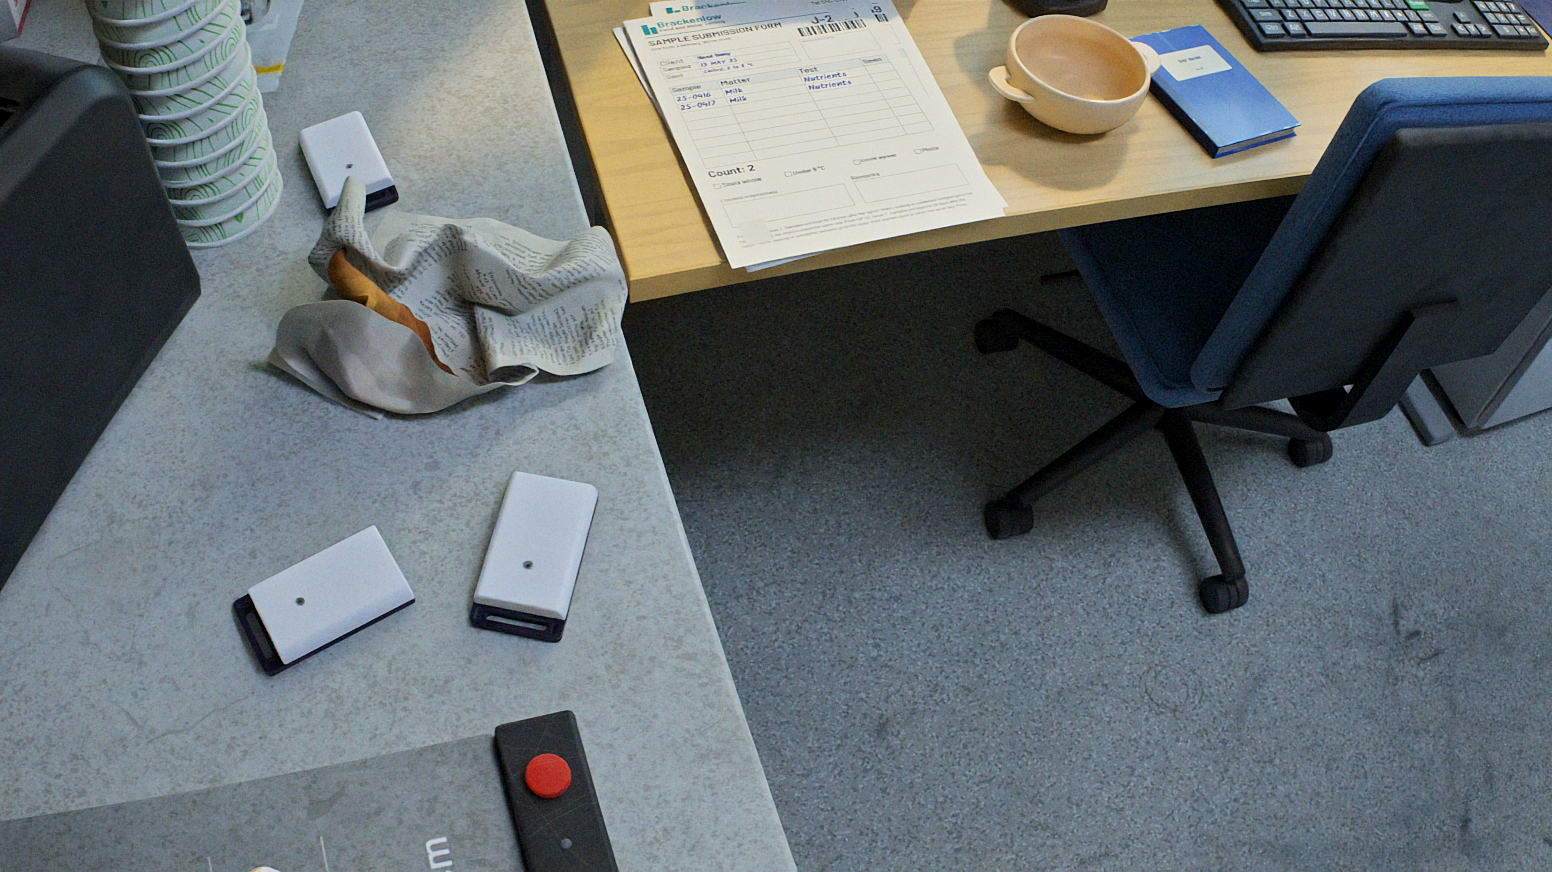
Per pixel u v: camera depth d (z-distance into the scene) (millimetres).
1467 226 1003
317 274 664
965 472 1721
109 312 555
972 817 1437
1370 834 1444
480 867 471
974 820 1435
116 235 544
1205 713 1535
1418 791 1481
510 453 608
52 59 504
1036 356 1850
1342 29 1126
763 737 1478
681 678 548
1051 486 1621
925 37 1066
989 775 1470
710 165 940
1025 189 963
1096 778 1475
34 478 527
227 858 459
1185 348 1273
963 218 928
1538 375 1688
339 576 547
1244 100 1042
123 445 590
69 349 532
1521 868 1415
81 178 506
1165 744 1507
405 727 522
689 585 575
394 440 606
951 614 1594
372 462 598
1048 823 1438
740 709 543
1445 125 895
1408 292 1084
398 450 603
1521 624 1641
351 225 599
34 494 530
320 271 602
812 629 1567
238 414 607
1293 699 1553
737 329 1832
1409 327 1121
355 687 530
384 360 600
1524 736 1533
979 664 1556
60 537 555
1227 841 1434
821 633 1564
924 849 1411
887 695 1522
